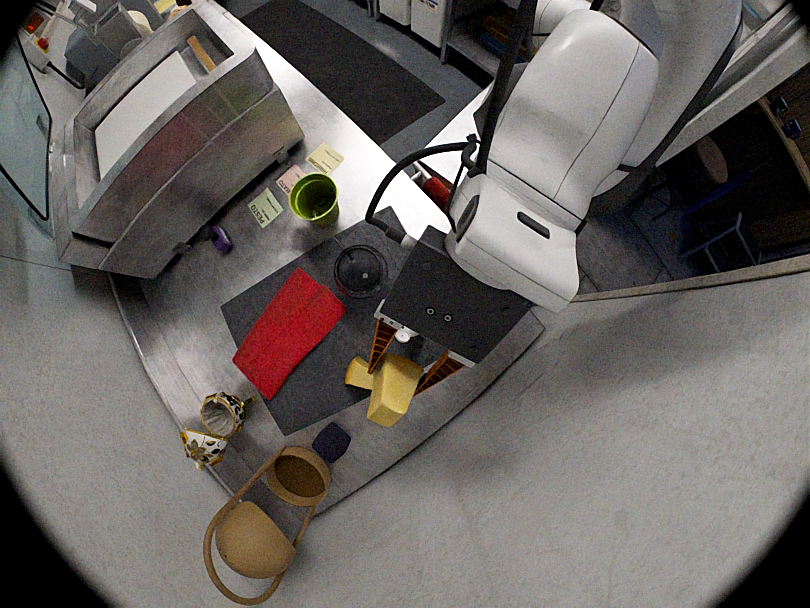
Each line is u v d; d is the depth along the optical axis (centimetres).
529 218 13.7
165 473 27.9
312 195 52.4
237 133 41.6
